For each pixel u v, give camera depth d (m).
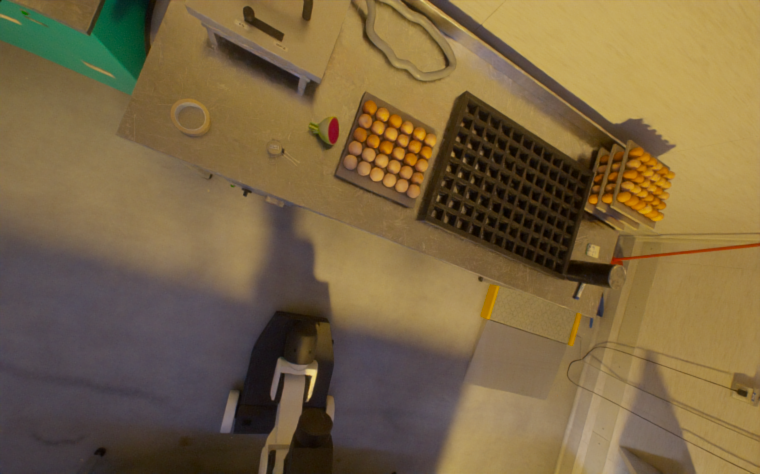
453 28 1.087
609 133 1.362
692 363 2.087
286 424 1.382
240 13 0.788
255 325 1.733
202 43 0.859
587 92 1.270
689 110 1.187
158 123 0.832
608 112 1.340
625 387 2.382
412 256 2.055
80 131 1.431
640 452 2.177
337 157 1.005
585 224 1.418
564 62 1.165
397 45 1.060
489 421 2.347
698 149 1.375
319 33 0.858
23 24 0.955
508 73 1.206
